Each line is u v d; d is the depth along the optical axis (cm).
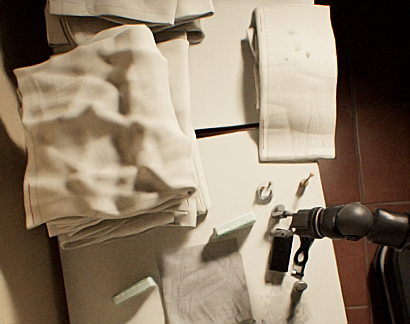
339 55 200.1
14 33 125.2
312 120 119.0
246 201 121.6
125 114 87.7
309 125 119.6
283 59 115.1
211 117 123.0
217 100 123.3
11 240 100.4
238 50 124.1
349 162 197.2
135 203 86.1
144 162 85.0
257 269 120.5
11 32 123.0
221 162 122.3
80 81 89.3
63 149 88.6
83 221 91.4
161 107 87.5
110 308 120.1
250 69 123.8
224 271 120.1
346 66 199.8
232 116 123.0
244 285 120.1
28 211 89.0
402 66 199.7
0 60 111.8
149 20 103.6
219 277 120.0
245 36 124.3
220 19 124.6
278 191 121.7
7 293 94.0
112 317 119.9
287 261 117.6
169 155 85.7
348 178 196.8
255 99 121.0
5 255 96.1
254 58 120.2
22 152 116.0
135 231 104.7
